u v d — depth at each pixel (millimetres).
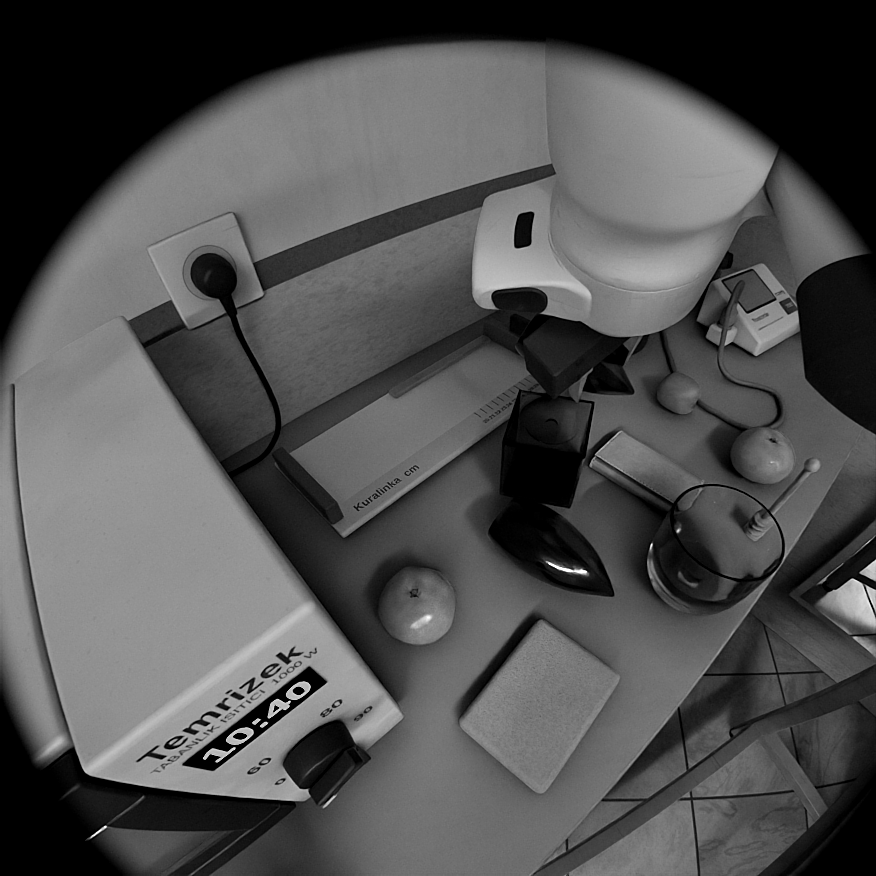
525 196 216
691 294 194
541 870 805
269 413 510
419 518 440
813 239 120
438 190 470
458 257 553
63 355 257
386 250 479
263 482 478
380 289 507
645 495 433
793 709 804
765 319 569
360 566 410
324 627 158
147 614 144
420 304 562
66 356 256
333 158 375
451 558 411
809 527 937
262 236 381
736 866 869
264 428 518
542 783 286
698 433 493
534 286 212
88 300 312
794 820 909
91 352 254
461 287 590
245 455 504
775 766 992
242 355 443
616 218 146
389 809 293
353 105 351
